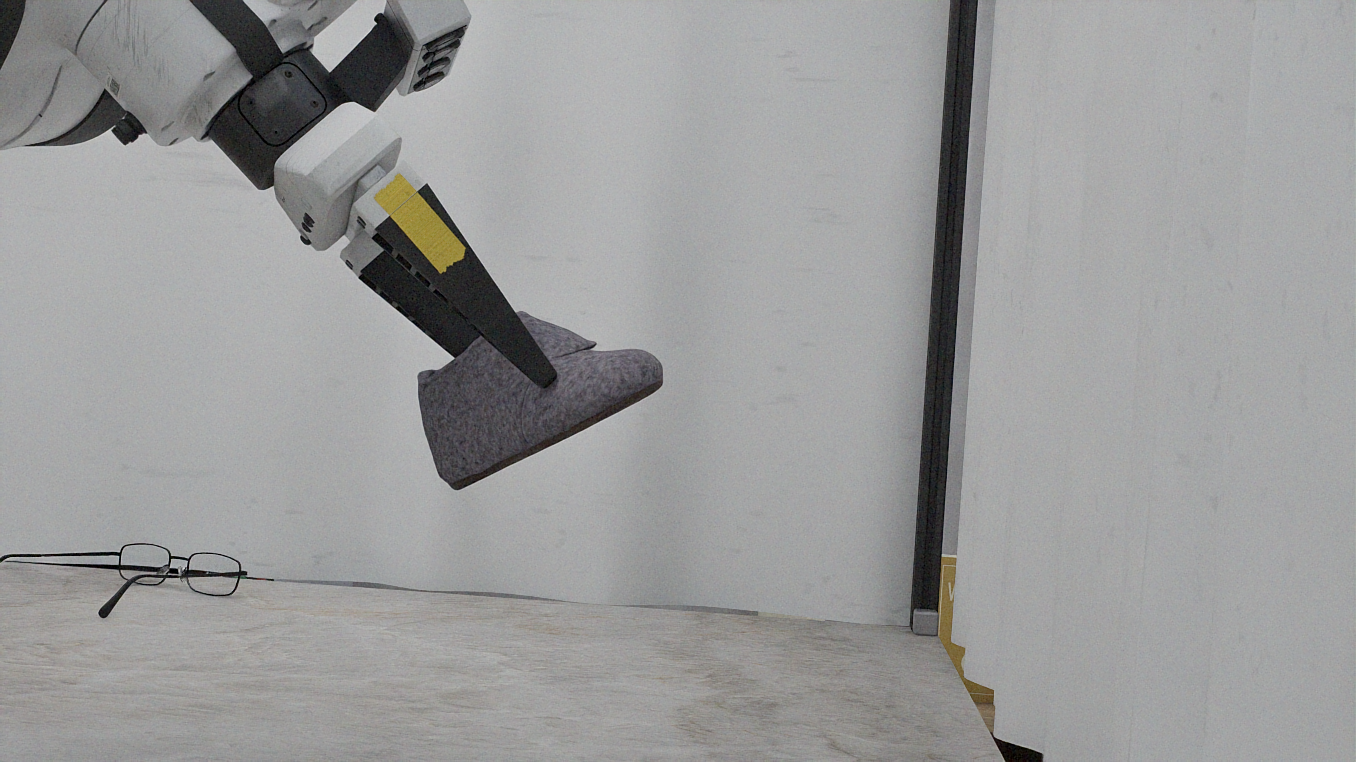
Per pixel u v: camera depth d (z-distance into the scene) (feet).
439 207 2.140
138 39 2.175
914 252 4.544
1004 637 3.227
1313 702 1.557
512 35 4.621
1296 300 1.618
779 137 4.613
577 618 4.331
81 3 2.185
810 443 4.599
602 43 4.621
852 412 4.562
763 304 4.632
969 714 3.433
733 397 4.656
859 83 4.577
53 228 4.713
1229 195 1.985
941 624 7.035
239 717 3.008
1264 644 1.637
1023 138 3.735
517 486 4.670
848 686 3.650
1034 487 3.177
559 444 4.635
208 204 4.724
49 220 4.713
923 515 4.462
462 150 4.623
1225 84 1.999
